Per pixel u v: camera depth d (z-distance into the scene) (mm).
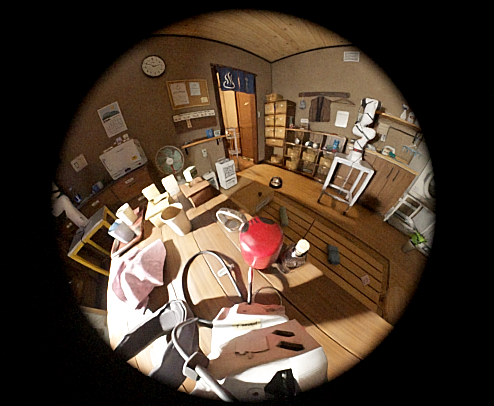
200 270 186
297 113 1537
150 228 282
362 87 506
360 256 353
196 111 1079
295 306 122
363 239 756
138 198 838
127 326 73
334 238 472
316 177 1693
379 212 908
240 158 3069
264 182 1810
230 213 222
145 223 302
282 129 1673
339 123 1091
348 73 511
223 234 252
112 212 663
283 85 1336
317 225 559
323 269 370
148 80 503
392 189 640
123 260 142
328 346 59
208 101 1092
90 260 492
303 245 112
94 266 303
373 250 630
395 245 542
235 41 586
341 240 452
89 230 297
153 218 257
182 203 370
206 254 214
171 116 929
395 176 551
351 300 99
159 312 99
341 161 811
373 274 263
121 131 619
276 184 1725
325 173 1754
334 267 361
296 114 1564
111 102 376
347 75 541
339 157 814
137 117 670
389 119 445
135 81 420
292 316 111
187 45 438
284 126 1604
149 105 686
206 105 1118
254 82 1263
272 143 2033
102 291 443
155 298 133
